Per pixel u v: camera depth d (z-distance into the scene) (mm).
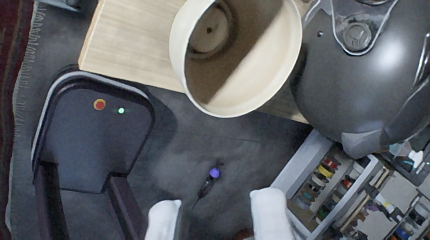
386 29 296
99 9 284
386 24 296
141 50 331
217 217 2538
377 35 304
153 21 318
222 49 389
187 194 2078
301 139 2567
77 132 1010
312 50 387
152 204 1925
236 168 2234
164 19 324
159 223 98
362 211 2248
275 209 93
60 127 956
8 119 1038
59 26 980
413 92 293
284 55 343
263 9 330
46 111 907
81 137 1032
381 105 320
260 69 368
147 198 1860
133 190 1743
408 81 291
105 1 272
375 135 350
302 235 2645
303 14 443
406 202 2200
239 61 381
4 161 1117
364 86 325
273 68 356
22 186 1256
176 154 1773
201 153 1899
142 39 324
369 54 313
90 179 1168
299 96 438
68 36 1027
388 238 2118
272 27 343
